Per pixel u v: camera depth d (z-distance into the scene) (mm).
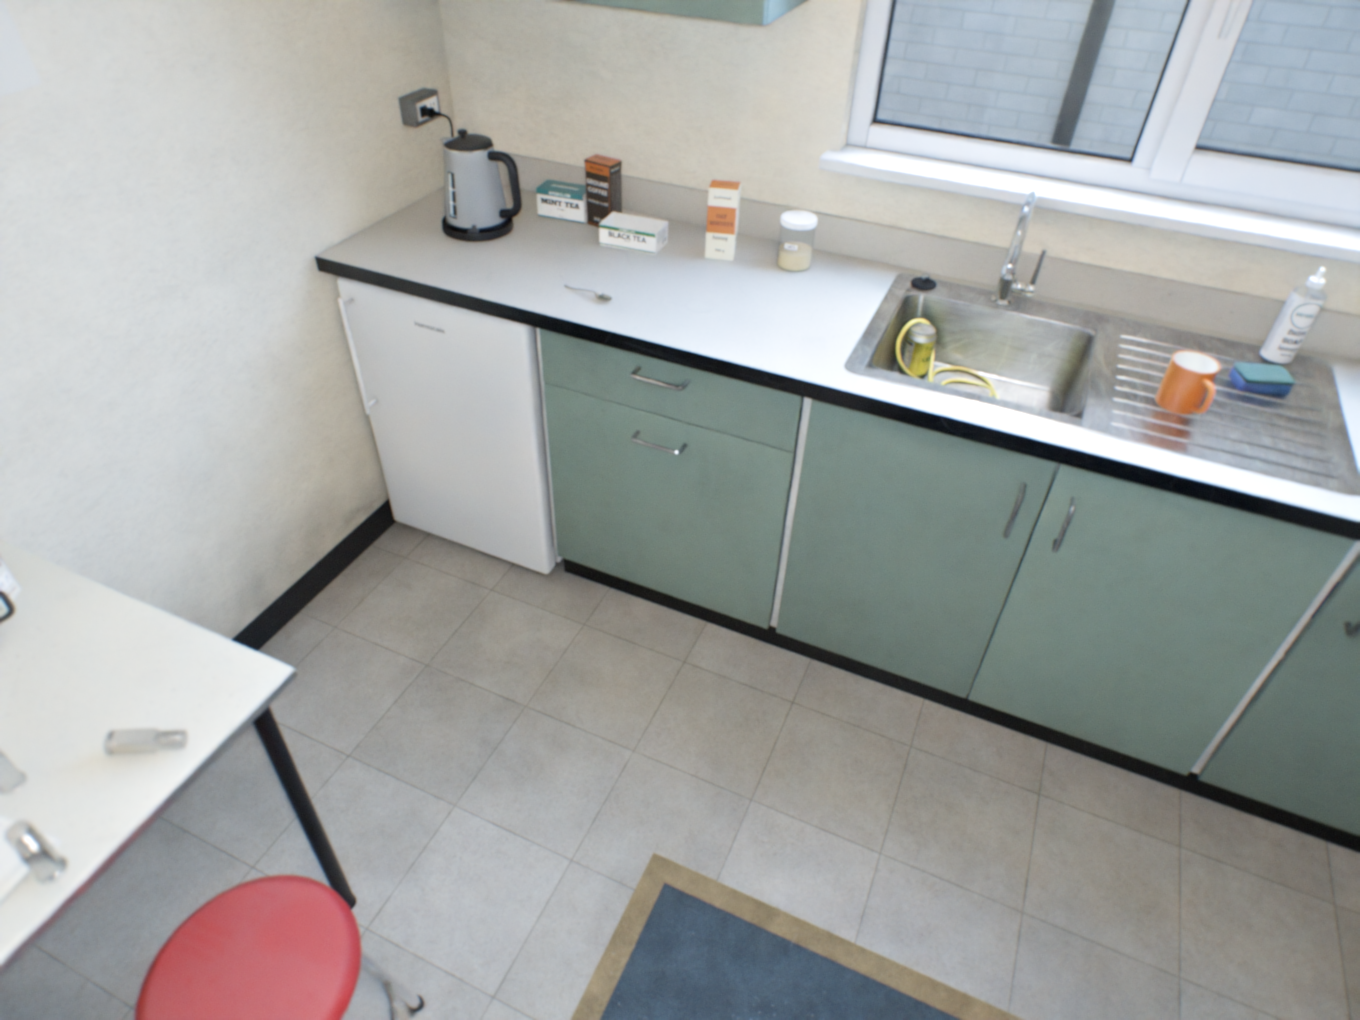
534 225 2264
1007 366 2017
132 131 1613
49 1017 1635
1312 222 1780
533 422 2161
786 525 2045
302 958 1286
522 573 2563
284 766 1465
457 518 2521
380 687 2235
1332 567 1535
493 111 2371
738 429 1913
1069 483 1654
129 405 1768
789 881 1870
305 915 1335
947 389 1699
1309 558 1543
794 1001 1684
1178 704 1848
